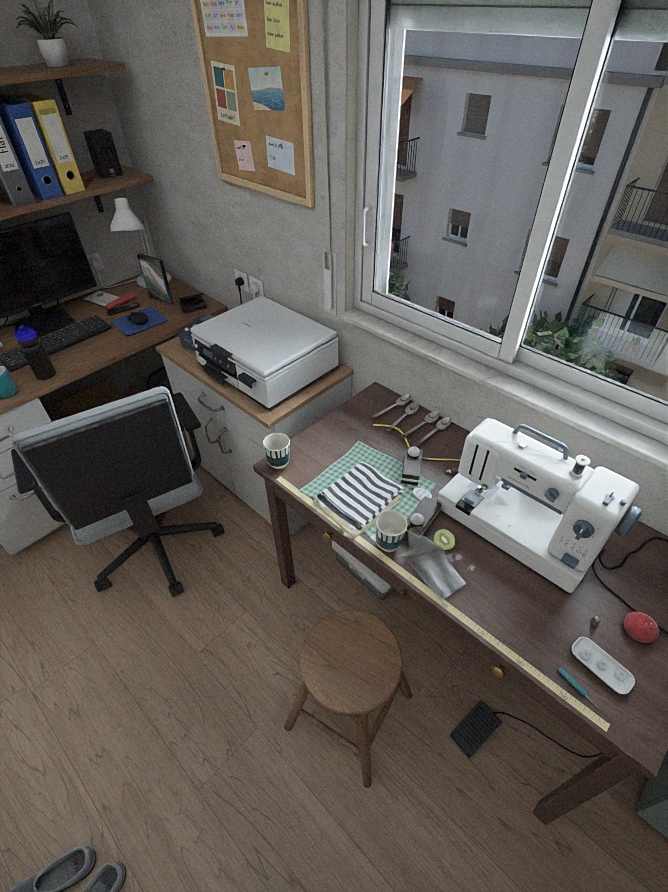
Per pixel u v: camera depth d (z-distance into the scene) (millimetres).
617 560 1252
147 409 1394
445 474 1476
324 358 1784
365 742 1385
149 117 1962
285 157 1543
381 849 1411
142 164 2180
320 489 1439
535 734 1620
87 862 1358
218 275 2216
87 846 1394
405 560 1260
